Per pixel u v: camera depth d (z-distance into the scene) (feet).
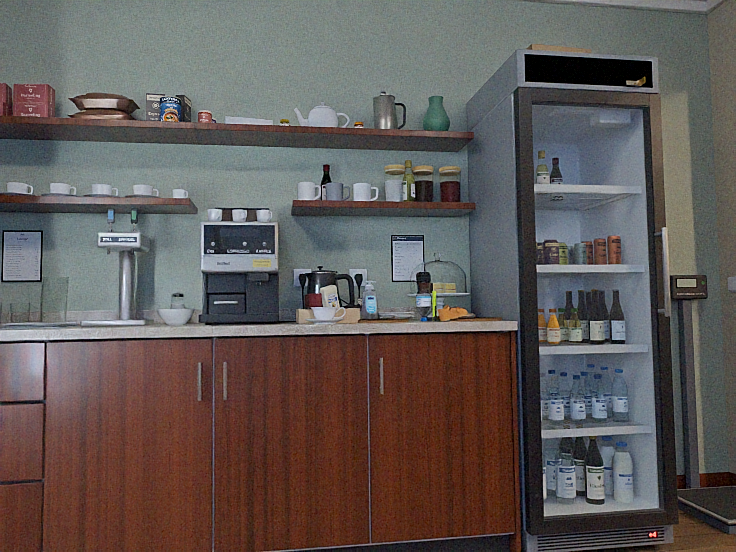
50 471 6.473
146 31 8.839
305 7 9.242
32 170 8.473
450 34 9.592
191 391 6.754
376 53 9.378
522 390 7.365
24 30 8.569
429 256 9.316
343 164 9.188
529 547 7.236
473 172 9.142
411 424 7.128
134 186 8.186
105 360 6.629
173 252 8.710
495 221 8.240
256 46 9.085
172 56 8.877
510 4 9.788
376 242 9.196
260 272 7.560
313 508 6.889
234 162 8.927
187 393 6.746
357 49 9.333
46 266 8.426
